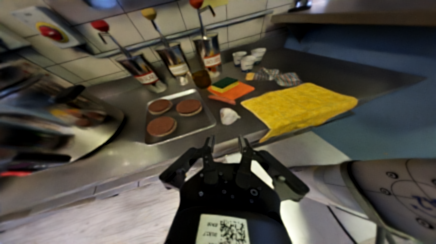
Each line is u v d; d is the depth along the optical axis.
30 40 0.366
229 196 0.080
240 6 0.445
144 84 0.478
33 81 0.221
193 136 0.316
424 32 0.298
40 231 0.893
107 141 0.353
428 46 0.302
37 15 0.302
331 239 0.230
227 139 0.289
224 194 0.081
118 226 0.828
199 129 0.322
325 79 0.388
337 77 0.384
